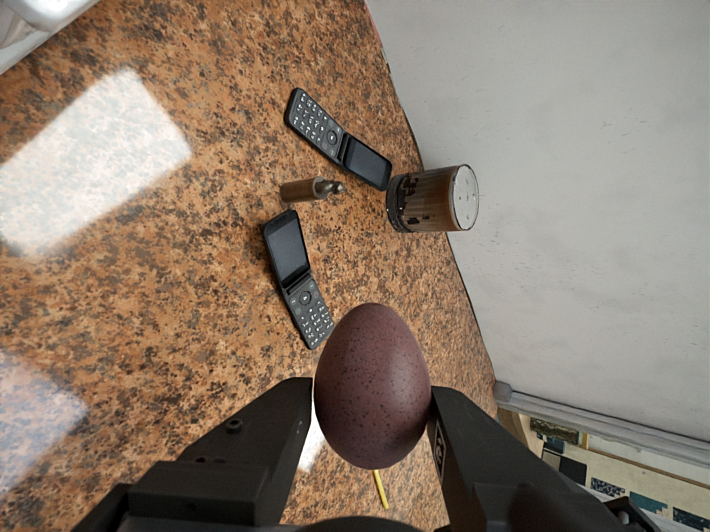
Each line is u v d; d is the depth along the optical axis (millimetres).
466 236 646
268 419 133
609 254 524
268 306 348
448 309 686
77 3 94
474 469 111
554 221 534
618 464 3030
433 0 412
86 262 231
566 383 809
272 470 106
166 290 271
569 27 364
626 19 339
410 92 501
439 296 652
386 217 504
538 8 368
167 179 268
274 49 341
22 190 206
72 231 225
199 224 289
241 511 87
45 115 212
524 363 840
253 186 328
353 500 470
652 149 404
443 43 438
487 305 760
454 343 716
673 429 732
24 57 204
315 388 159
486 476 108
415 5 425
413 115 528
